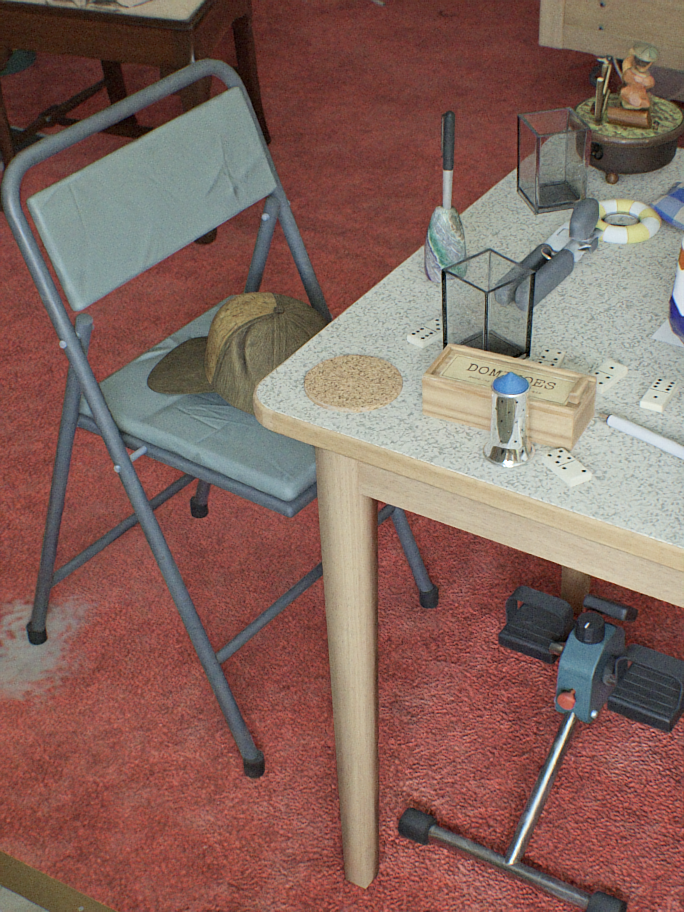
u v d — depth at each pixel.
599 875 2.135
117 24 3.315
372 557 1.837
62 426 2.197
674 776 2.268
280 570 2.644
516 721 2.360
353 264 3.429
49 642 2.521
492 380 1.638
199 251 3.492
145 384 2.228
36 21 3.379
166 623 2.551
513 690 2.411
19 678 2.459
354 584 1.826
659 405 1.655
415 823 2.169
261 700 2.410
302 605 2.575
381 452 1.626
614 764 2.289
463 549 2.673
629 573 1.612
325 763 2.306
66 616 2.571
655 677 2.061
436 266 1.863
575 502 1.546
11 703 2.420
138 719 2.386
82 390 2.089
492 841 2.185
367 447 1.633
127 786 2.282
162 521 2.755
